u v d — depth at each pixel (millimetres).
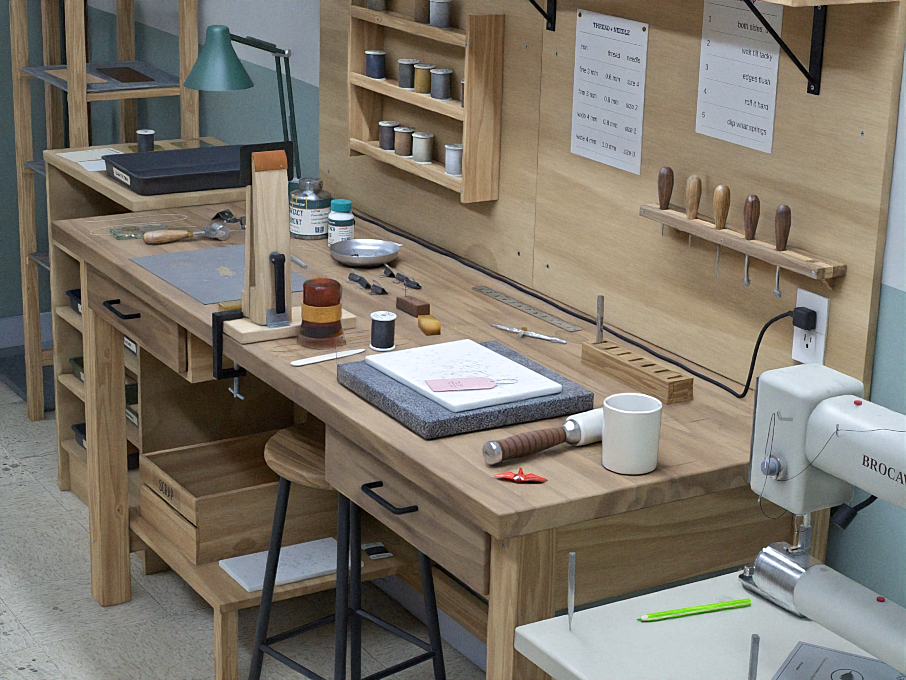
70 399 4726
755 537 2792
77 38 4571
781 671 2348
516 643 2462
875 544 2815
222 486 4214
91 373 3991
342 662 3370
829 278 2780
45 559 4380
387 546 4018
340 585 3346
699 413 2876
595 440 2725
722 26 2930
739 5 2888
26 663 3881
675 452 2710
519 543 2541
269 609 3528
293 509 3989
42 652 3930
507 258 3582
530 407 2804
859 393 2238
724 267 3009
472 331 3256
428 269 3643
